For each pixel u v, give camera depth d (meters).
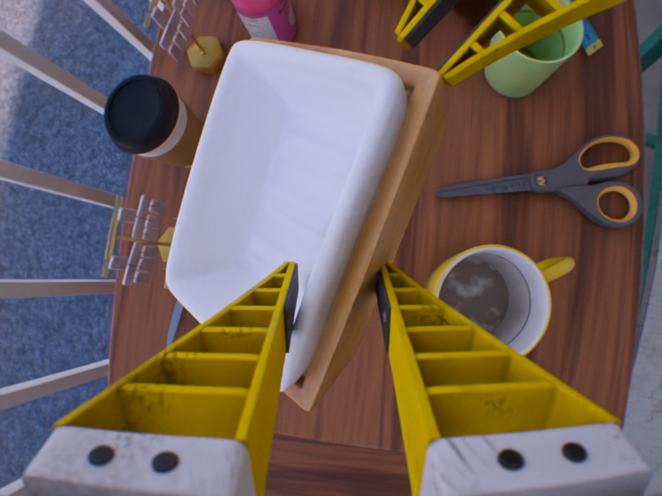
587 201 0.350
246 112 0.171
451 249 0.375
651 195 0.485
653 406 0.433
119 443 0.065
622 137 0.351
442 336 0.106
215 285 0.181
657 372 0.436
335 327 0.141
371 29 0.399
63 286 0.419
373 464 0.618
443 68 0.131
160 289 0.405
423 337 0.106
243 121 0.171
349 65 0.124
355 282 0.136
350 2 0.404
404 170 0.126
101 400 0.077
